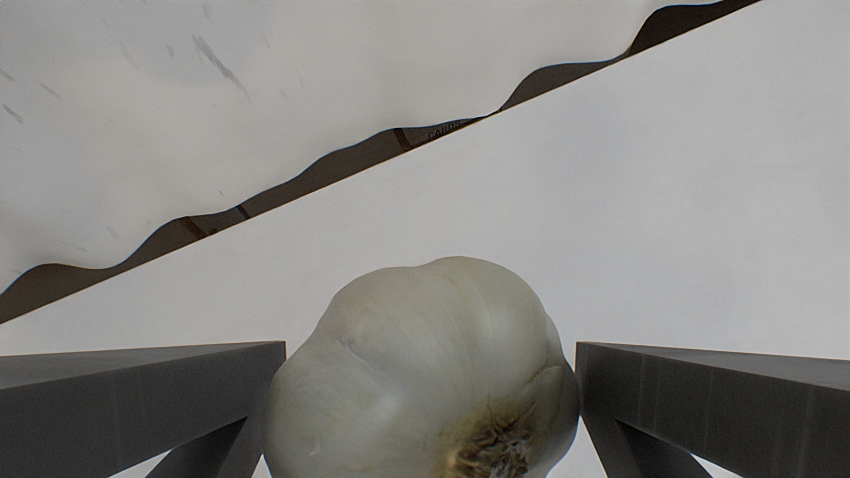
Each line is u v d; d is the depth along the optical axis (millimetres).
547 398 100
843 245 402
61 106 307
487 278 95
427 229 422
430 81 396
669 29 1483
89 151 344
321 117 403
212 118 351
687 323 394
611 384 98
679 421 77
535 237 416
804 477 56
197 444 94
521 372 94
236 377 94
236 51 318
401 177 434
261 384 104
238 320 411
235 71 328
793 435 57
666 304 398
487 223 420
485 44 373
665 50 450
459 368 88
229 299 416
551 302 402
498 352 92
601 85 445
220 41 307
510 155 434
